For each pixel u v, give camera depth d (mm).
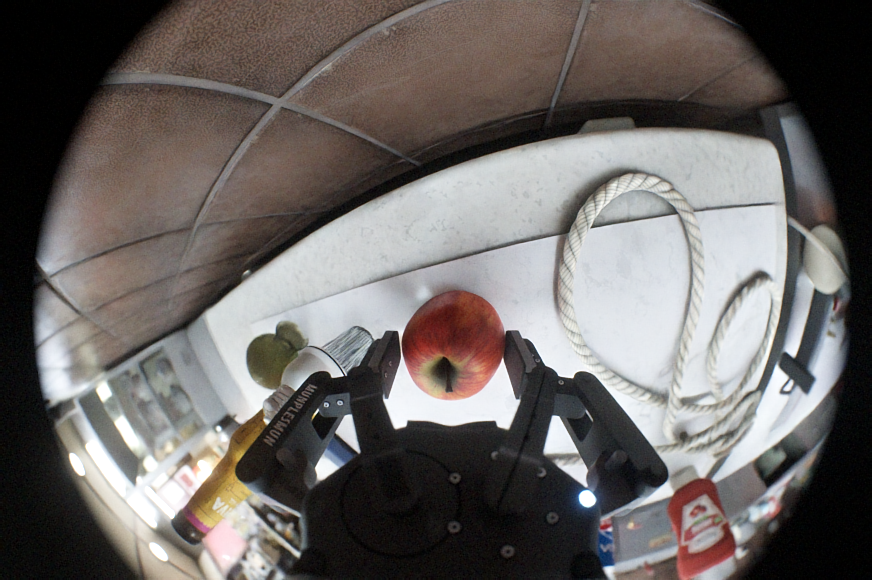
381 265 176
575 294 139
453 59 76
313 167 150
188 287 252
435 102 117
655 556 369
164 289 181
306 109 83
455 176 138
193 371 570
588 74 87
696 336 114
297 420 65
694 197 87
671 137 79
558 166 116
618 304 131
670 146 82
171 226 93
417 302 175
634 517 640
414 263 168
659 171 93
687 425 138
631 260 119
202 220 122
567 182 118
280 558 870
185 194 79
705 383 120
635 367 141
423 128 152
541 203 128
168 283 176
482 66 85
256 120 68
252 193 137
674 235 101
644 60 54
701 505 90
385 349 112
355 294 190
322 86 69
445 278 162
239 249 250
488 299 158
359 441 56
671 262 108
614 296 130
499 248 147
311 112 87
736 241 78
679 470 157
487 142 214
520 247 139
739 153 51
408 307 179
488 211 140
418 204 151
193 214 104
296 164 133
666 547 349
